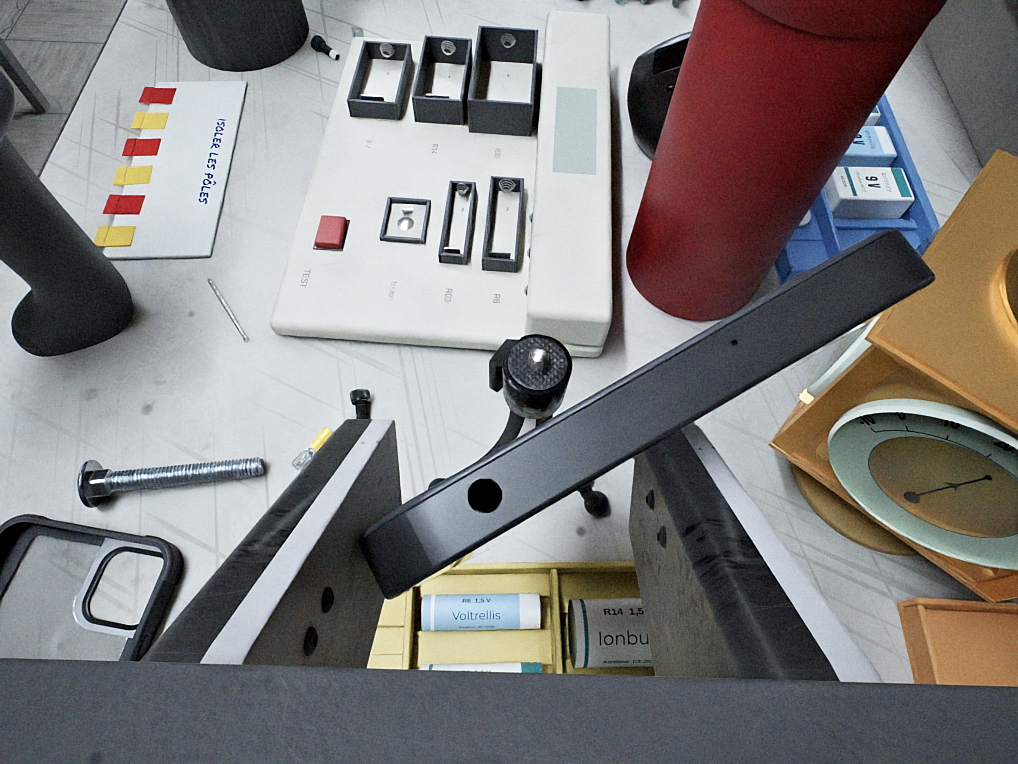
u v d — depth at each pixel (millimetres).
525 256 346
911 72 453
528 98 407
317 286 333
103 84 421
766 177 251
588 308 298
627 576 275
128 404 313
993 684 259
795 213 275
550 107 362
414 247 347
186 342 331
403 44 409
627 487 301
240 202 377
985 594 244
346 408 316
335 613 66
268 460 302
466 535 65
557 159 342
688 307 335
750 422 319
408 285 335
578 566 267
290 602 54
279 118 411
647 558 82
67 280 287
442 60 418
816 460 261
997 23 399
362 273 338
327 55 442
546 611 270
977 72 415
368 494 79
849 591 281
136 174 380
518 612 256
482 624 255
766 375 68
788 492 302
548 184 334
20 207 251
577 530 290
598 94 369
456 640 261
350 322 323
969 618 271
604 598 270
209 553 281
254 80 427
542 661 258
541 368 194
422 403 318
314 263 340
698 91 242
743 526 63
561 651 252
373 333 322
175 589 273
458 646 260
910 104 436
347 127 389
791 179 252
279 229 368
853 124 234
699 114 247
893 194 366
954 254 205
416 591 269
